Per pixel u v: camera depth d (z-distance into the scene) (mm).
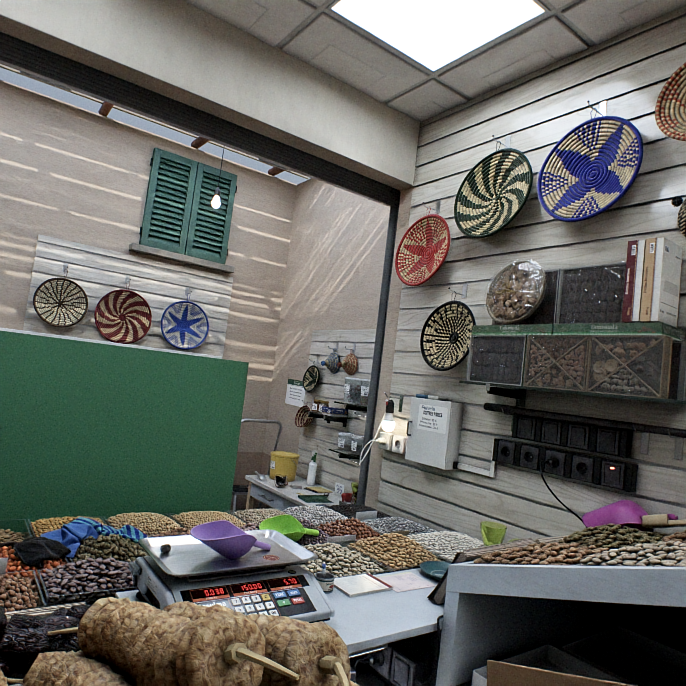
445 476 2316
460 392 2300
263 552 1299
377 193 2835
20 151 3614
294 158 2523
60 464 2020
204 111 2201
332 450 3538
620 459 1730
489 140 2363
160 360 2244
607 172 1852
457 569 1285
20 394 1939
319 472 3968
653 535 1513
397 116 2676
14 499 1930
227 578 1177
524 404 2034
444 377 2401
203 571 1096
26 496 1953
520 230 2162
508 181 2201
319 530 1925
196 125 2260
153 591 1117
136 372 2186
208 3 2027
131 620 364
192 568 1141
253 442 4682
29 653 494
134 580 1209
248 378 4648
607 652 1521
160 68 1982
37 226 3683
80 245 3829
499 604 1362
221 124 2296
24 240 3637
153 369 2227
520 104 2248
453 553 1830
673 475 1586
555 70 2139
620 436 1701
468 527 2166
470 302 2324
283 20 2078
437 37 2081
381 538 1815
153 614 363
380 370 2892
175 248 4210
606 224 1868
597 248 1883
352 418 3743
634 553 1065
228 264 4526
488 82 2337
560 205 1937
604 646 1559
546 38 1998
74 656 398
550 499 1896
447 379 2370
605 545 1392
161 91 2072
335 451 3510
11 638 489
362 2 1935
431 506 2342
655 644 1531
